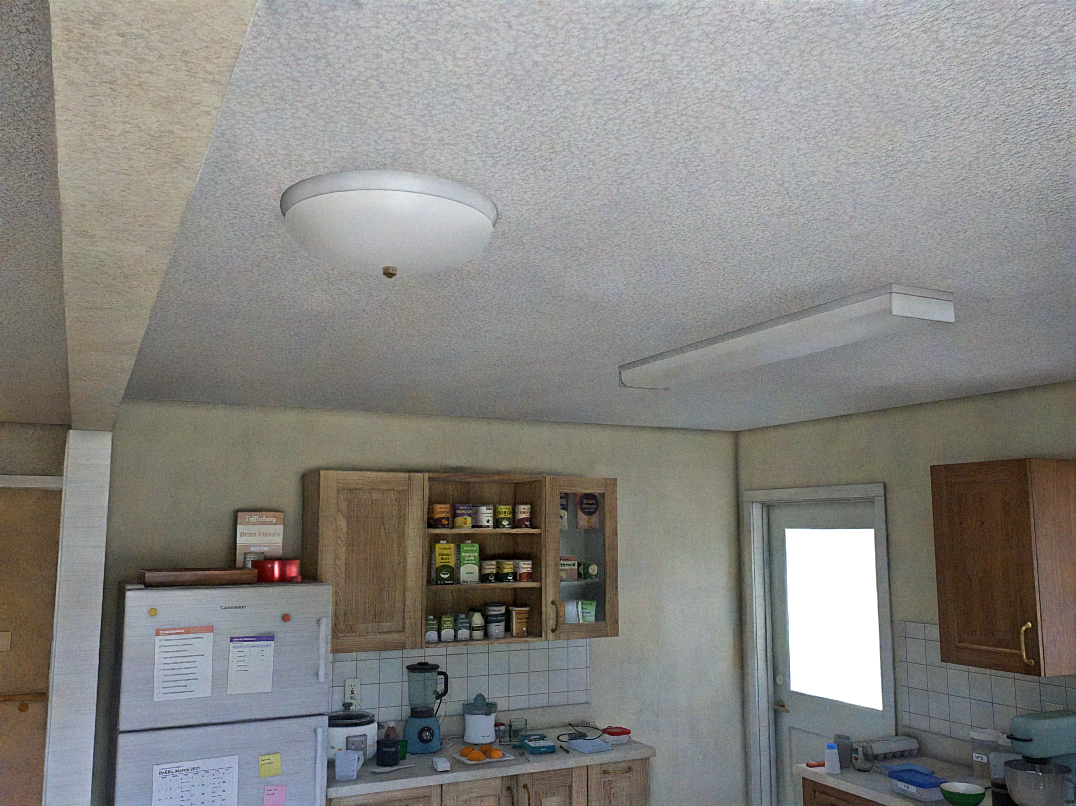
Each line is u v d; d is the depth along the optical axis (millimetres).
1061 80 1181
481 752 3961
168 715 3268
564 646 4727
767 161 1439
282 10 1019
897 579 4262
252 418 4190
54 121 1294
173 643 3301
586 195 1584
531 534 4495
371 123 1302
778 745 5052
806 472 4837
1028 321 2552
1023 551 3342
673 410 4442
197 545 4025
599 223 1729
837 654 4726
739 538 5295
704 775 5010
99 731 3778
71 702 3078
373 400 4081
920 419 4197
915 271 2055
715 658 5129
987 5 1012
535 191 1565
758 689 5075
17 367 3240
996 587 3433
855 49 1104
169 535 3981
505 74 1163
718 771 5051
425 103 1241
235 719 3365
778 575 5130
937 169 1472
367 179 1470
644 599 4975
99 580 3156
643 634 4947
